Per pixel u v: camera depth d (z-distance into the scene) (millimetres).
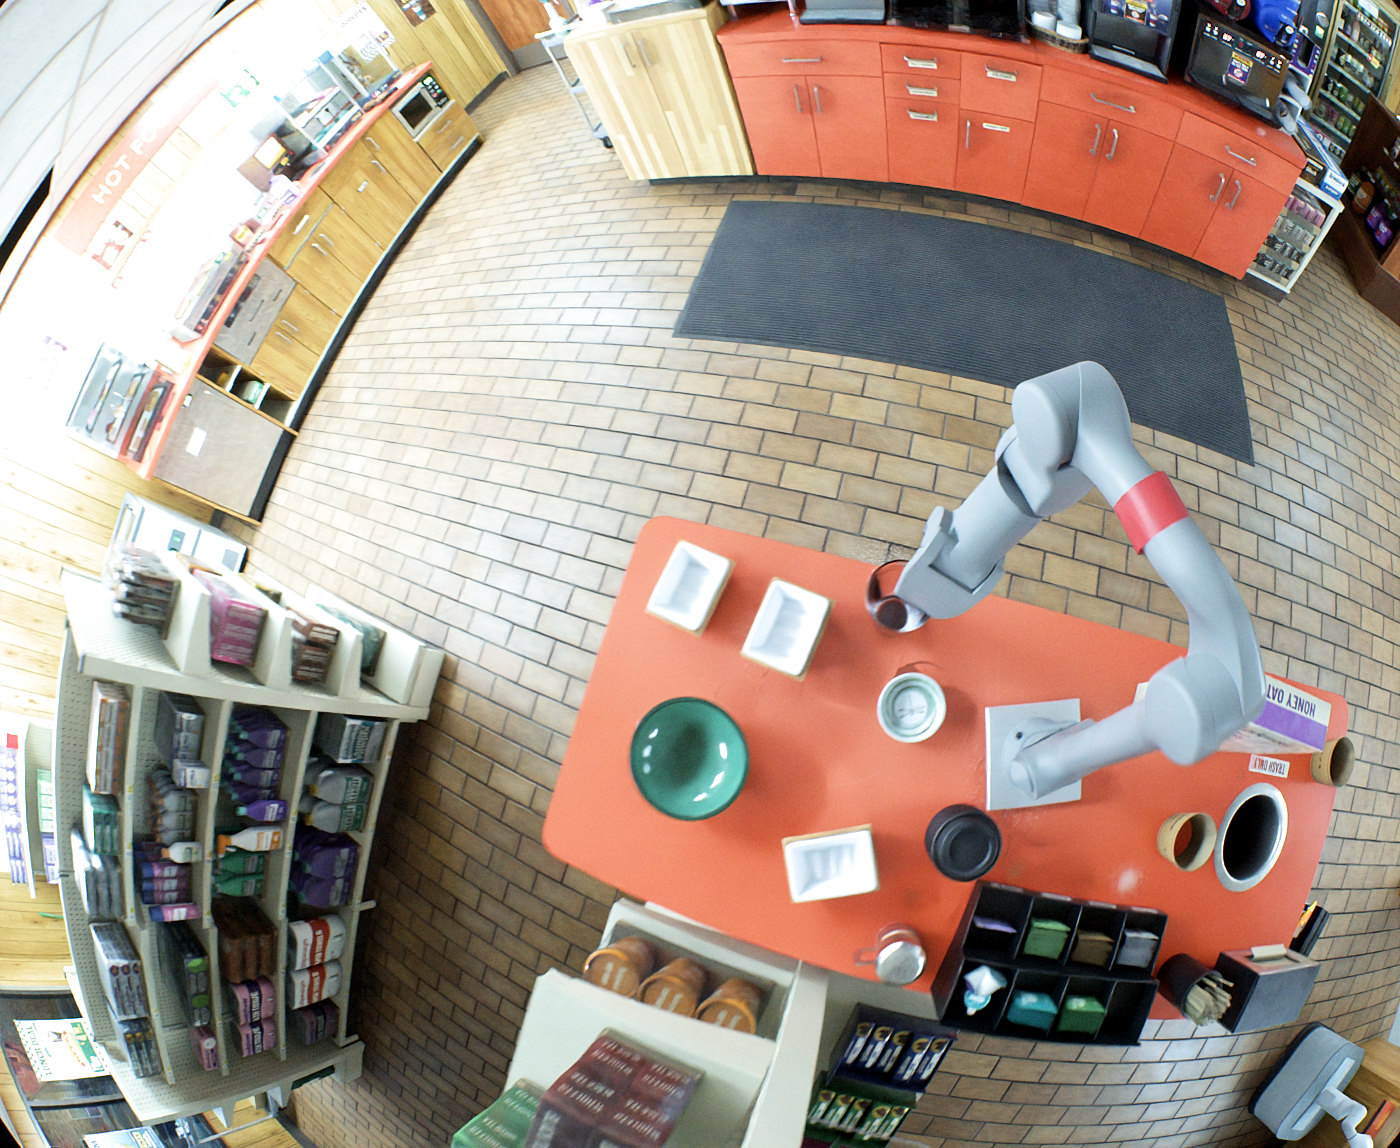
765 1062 467
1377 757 810
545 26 3121
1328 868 801
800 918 678
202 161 1769
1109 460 283
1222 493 1325
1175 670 247
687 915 721
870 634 762
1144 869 543
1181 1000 382
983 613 722
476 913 1686
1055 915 568
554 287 2391
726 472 1864
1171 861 500
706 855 740
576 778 826
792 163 1990
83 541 1854
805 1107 368
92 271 1403
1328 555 1100
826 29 1267
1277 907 415
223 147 1854
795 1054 468
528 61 3552
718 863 733
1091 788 608
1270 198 897
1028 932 549
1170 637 1297
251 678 1291
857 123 1664
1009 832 630
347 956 1620
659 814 776
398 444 2412
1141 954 473
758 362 1949
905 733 700
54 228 994
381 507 2330
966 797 663
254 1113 1422
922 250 1890
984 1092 1049
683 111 1841
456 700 1933
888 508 1676
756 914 696
